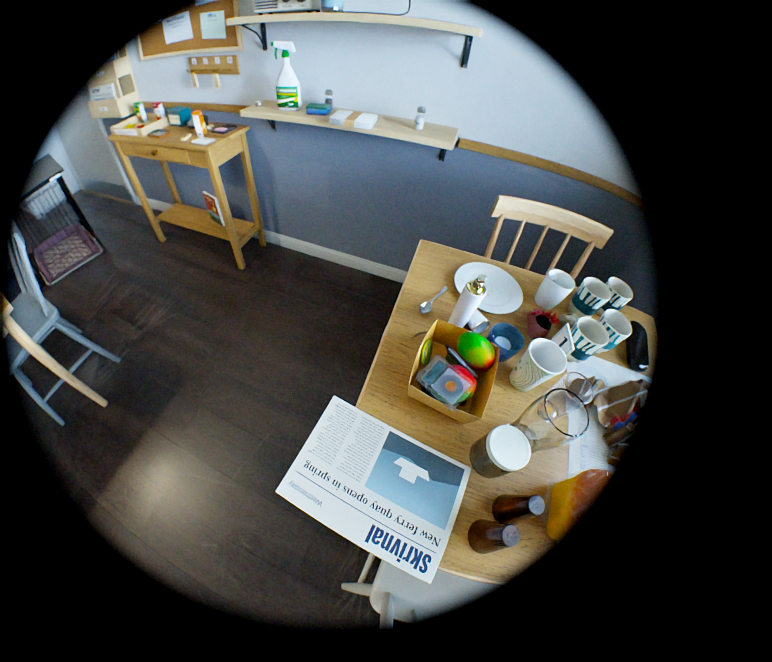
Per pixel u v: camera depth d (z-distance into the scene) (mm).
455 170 1221
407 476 474
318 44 1067
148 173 2090
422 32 902
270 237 2026
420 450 502
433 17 849
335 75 1136
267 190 1748
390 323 698
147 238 2109
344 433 522
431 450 501
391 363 628
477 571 381
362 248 1764
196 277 1835
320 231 1808
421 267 828
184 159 1386
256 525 997
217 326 1588
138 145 1442
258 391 1348
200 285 1790
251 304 1692
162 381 1368
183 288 1772
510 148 1062
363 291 1766
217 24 1113
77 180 2570
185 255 1976
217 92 1395
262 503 1048
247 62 1225
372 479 472
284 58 1047
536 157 1032
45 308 1029
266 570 900
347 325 1599
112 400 1292
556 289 660
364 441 513
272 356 1470
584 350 566
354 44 1020
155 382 1363
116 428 1206
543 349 554
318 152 1433
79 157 2300
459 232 1424
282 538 971
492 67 892
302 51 1109
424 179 1311
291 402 1315
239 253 1784
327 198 1611
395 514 436
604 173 946
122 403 1285
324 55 1091
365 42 1001
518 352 645
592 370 608
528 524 420
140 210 2372
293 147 1468
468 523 431
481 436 525
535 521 422
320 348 1502
